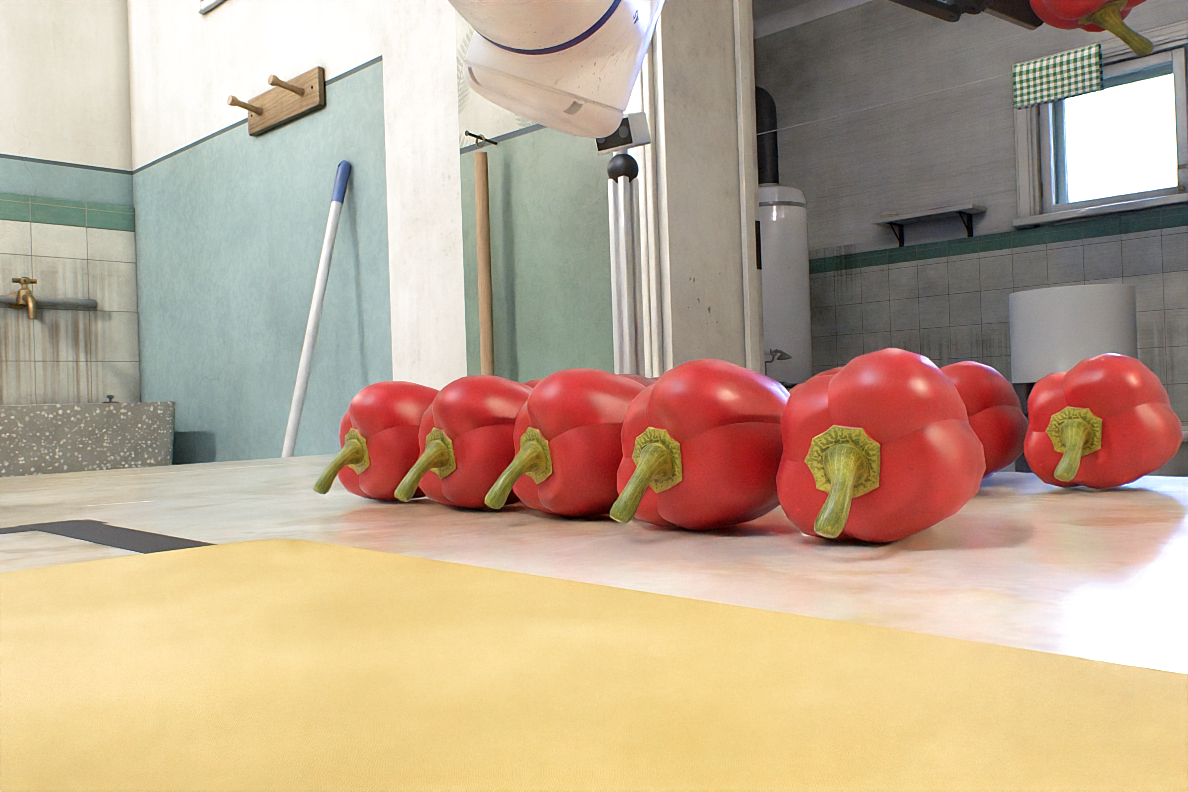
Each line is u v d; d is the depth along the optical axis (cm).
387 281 213.2
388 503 61.3
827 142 513.1
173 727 18.0
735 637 23.2
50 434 241.3
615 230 87.6
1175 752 15.1
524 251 182.6
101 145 301.1
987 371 59.2
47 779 15.6
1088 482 54.3
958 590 29.3
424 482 56.4
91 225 297.4
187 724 18.1
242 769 15.8
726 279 169.1
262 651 23.4
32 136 287.7
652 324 159.4
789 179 529.4
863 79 498.3
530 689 19.6
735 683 19.5
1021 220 440.7
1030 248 442.2
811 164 519.9
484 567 34.3
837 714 17.4
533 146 180.4
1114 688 18.4
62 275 291.4
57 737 17.6
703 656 21.6
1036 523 42.8
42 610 29.3
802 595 29.3
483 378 55.0
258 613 27.8
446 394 53.7
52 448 241.8
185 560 38.3
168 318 291.0
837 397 36.9
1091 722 16.6
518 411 55.0
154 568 36.6
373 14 215.0
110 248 301.3
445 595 29.5
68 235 293.0
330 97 227.6
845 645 22.2
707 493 41.3
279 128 244.0
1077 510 46.7
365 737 17.1
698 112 165.0
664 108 158.9
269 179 247.9
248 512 58.8
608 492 48.2
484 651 22.7
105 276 299.9
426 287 203.6
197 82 274.9
